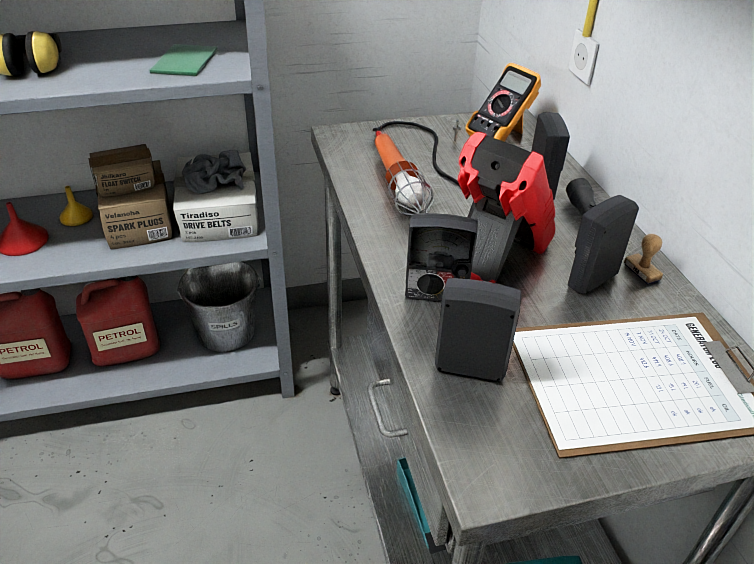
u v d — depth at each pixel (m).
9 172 1.740
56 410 1.793
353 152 1.399
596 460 0.820
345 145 1.422
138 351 1.892
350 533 1.651
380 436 1.637
